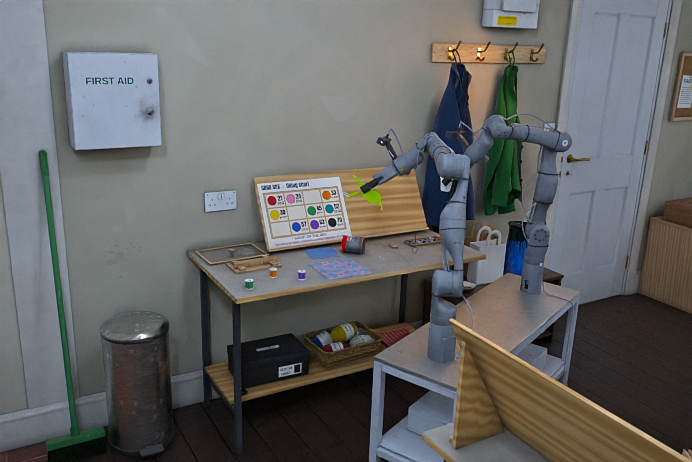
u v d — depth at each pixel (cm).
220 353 310.7
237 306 253.9
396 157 268.1
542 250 295.1
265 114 290.1
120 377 259.4
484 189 358.7
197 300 297.4
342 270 269.3
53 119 247.0
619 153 421.6
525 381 136.0
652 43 407.6
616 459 122.3
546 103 375.0
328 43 296.4
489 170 353.7
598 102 398.9
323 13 291.3
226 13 269.7
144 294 283.9
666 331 405.4
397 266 277.5
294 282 255.6
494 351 140.3
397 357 237.2
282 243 289.7
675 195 462.2
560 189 400.5
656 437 295.4
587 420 122.8
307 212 298.9
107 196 265.0
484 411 156.8
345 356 305.1
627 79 406.7
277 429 291.1
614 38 391.0
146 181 271.4
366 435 289.1
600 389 334.6
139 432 266.7
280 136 296.6
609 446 121.5
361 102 313.2
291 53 288.6
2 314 256.7
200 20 265.1
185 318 296.7
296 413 303.8
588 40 378.9
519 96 363.2
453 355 236.4
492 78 350.0
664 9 404.8
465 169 231.1
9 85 236.6
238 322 256.0
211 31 268.5
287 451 276.1
